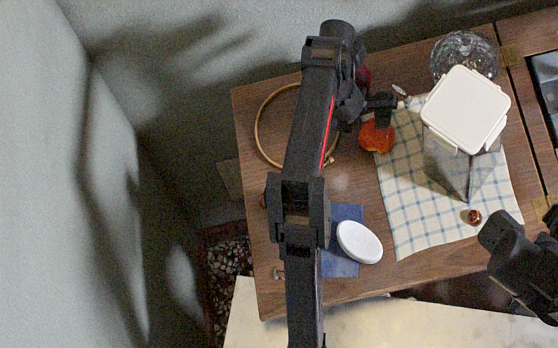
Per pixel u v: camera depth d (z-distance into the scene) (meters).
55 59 1.339
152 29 1.506
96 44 1.514
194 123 1.800
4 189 1.042
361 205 1.455
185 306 1.960
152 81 1.642
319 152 1.118
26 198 1.108
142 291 1.603
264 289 1.424
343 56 1.214
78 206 1.316
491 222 1.017
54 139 1.262
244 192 1.508
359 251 1.395
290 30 1.580
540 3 1.646
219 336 2.198
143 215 1.722
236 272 2.266
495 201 1.420
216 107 1.762
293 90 1.582
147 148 1.855
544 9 1.564
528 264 0.929
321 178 1.084
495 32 1.582
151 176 1.860
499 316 1.390
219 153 1.930
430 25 1.645
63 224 1.232
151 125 1.777
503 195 1.422
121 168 1.618
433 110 1.297
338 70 1.210
